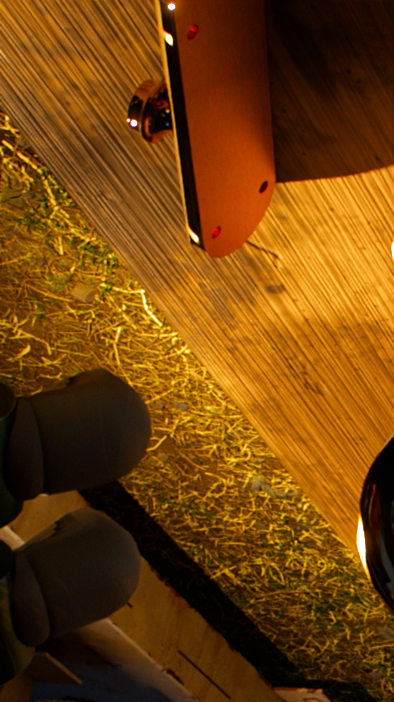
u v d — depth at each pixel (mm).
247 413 523
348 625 2749
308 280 447
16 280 1995
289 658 2942
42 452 173
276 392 507
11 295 2030
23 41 379
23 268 1959
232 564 2632
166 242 445
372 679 2952
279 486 2343
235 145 377
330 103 377
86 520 184
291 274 446
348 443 526
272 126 390
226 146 374
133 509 2523
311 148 394
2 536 2284
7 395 173
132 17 364
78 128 407
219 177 380
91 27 370
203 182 374
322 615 2736
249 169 391
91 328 2060
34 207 1840
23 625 177
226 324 477
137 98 374
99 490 2496
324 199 412
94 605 182
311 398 505
